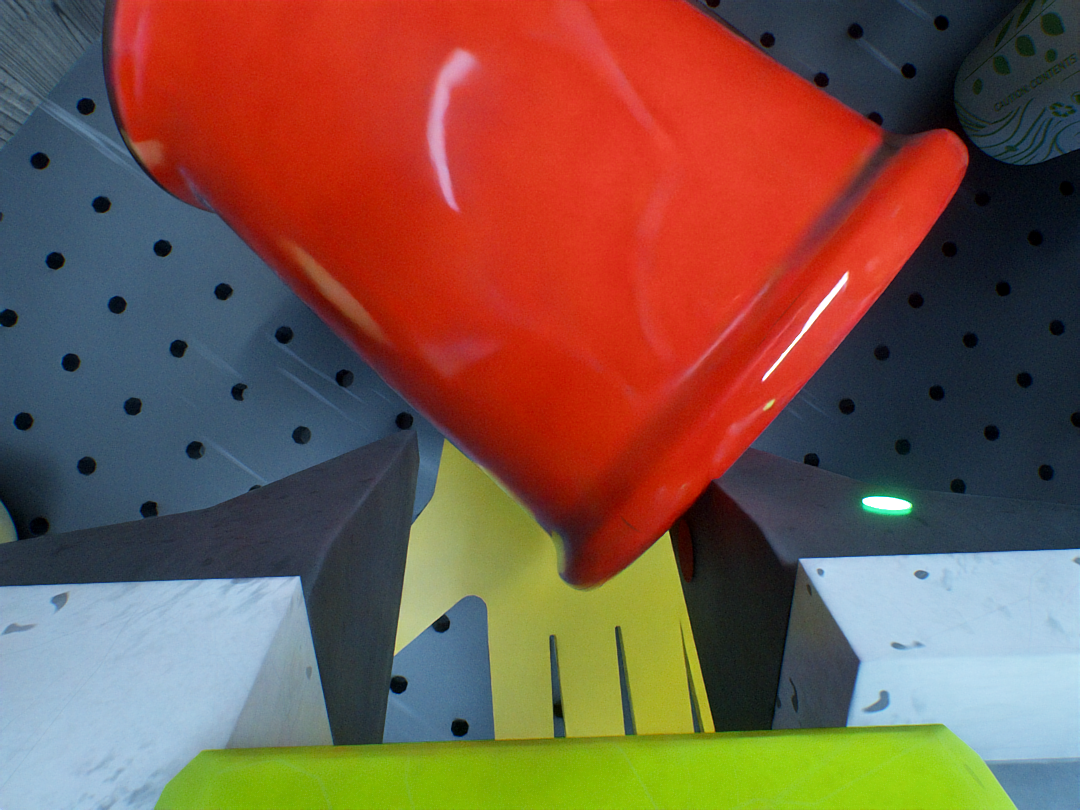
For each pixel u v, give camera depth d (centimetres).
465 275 9.2
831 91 26.9
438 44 9.1
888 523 6.5
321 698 6.1
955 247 26.9
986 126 26.1
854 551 6.1
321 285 10.9
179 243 24.5
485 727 24.1
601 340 8.6
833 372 26.1
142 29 10.6
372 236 9.7
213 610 5.3
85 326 24.0
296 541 6.5
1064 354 26.9
